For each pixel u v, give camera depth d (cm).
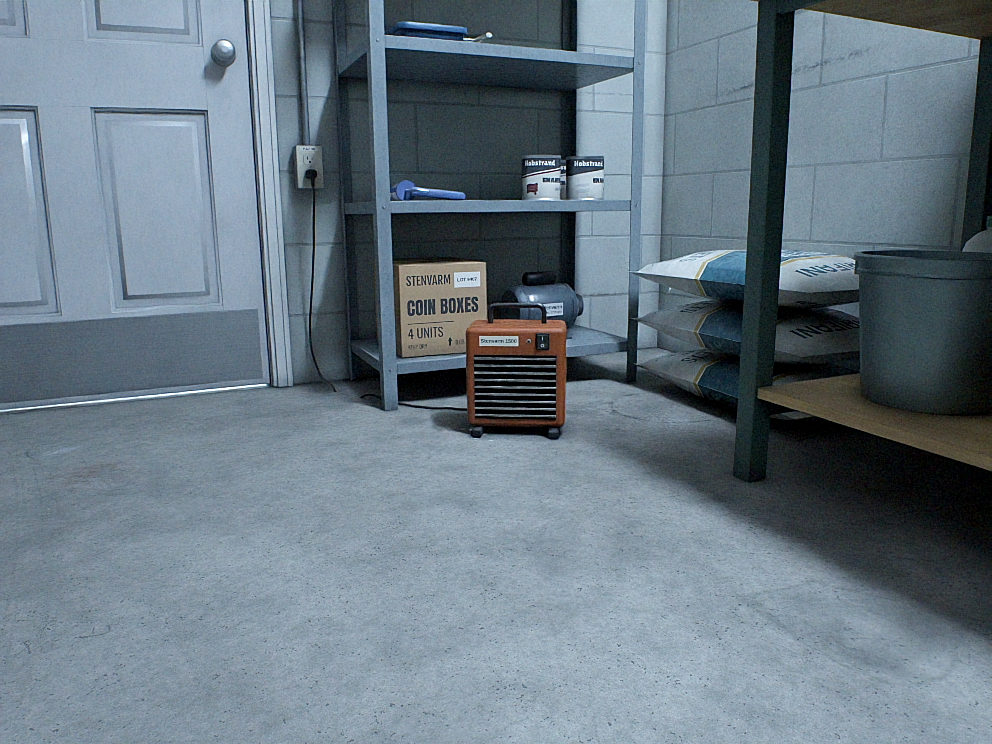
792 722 69.0
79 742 66.8
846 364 187.1
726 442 154.5
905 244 168.2
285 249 204.0
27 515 119.3
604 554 104.6
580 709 71.6
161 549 107.1
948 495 123.6
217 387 203.4
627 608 90.1
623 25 233.7
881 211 173.2
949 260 102.3
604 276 248.3
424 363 184.6
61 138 176.8
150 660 79.8
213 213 195.1
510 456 147.4
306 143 198.3
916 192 164.3
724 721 69.4
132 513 120.2
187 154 189.4
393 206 173.9
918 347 108.2
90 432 166.2
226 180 194.3
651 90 242.3
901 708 70.4
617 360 241.2
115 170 183.2
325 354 214.2
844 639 82.4
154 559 103.9
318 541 109.7
